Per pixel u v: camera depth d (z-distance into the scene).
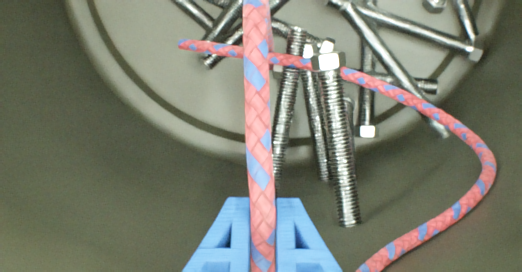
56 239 0.251
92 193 0.305
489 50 0.448
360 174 0.409
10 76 0.349
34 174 0.289
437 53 0.454
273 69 0.455
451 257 0.255
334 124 0.314
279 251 0.162
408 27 0.441
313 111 0.408
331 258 0.161
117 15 0.458
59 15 0.447
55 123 0.351
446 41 0.443
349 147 0.315
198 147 0.458
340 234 0.310
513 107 0.366
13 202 0.258
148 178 0.360
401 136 0.453
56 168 0.308
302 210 0.172
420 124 0.453
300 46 0.365
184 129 0.459
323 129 0.410
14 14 0.390
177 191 0.358
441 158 0.373
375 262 0.255
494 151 0.338
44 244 0.247
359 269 0.250
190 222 0.316
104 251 0.256
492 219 0.273
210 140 0.459
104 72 0.460
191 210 0.334
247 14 0.176
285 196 0.383
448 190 0.325
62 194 0.288
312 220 0.336
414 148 0.415
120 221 0.289
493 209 0.282
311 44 0.408
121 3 0.458
